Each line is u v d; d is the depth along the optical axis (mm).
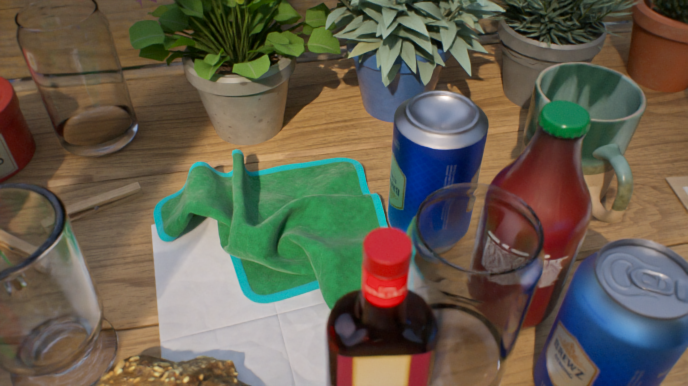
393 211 453
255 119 545
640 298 293
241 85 505
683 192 517
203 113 610
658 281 299
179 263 463
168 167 549
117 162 553
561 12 528
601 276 303
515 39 562
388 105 579
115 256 468
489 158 557
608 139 436
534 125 466
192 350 406
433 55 526
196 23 503
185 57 527
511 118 604
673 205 510
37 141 576
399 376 281
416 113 413
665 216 501
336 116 606
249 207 469
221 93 510
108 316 426
